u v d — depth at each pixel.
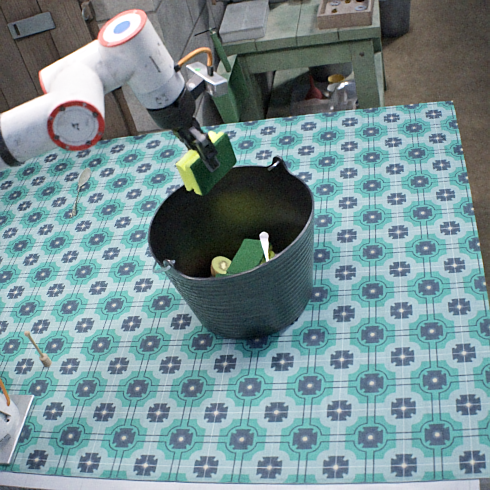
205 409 1.290
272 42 2.417
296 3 2.601
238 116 2.476
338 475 1.124
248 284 1.238
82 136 0.933
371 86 2.521
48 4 1.897
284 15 2.539
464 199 1.550
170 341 1.439
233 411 1.272
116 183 1.922
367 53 2.429
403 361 1.265
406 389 1.218
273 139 1.903
